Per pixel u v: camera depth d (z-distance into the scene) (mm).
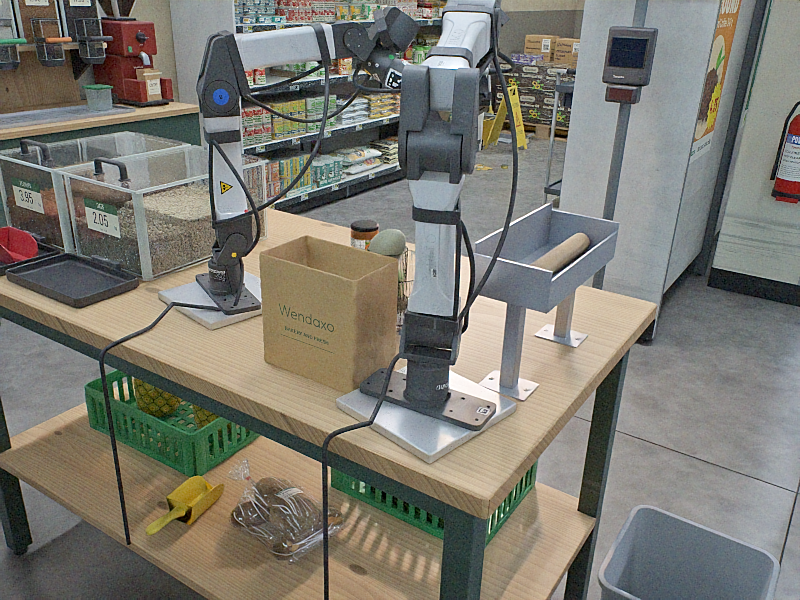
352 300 1023
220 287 1353
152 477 1704
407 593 1402
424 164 881
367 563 1471
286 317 1115
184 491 1606
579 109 2996
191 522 1556
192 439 1657
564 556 1508
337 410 1050
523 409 1069
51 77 3637
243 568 1449
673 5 2681
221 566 1453
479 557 999
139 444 1787
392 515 1600
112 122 3374
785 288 3606
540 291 1004
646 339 3181
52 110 3445
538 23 8267
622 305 1438
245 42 1201
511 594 1409
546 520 1607
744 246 3649
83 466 1735
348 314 1038
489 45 1000
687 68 2722
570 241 1193
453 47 888
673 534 1501
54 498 1649
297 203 4745
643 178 2942
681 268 3548
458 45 901
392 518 1596
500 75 1017
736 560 1441
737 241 3660
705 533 1462
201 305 1311
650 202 2957
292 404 1061
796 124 3219
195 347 1217
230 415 1187
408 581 1430
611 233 1220
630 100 2662
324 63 1254
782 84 3336
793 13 3228
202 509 1580
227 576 1429
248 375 1136
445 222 910
